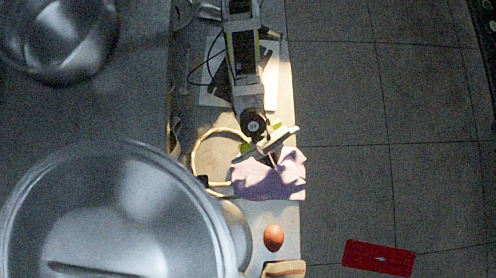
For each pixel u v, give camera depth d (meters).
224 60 1.174
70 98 0.553
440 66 2.178
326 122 2.099
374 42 2.211
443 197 1.995
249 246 0.964
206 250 0.496
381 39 2.216
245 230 0.973
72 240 0.480
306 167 2.044
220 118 1.222
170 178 0.523
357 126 2.093
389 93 2.137
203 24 1.299
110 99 0.552
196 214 0.509
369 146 2.067
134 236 0.481
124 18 0.583
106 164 0.523
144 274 0.470
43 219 0.493
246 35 0.922
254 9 0.875
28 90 0.558
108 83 0.558
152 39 0.574
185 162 1.191
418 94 2.135
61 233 0.483
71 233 0.482
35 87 0.559
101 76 0.561
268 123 1.081
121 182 0.510
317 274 1.915
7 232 0.504
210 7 1.229
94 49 0.510
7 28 0.512
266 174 1.162
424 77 2.160
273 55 1.258
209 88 1.223
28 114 0.549
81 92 0.555
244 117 0.958
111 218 0.487
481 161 2.039
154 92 0.554
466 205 1.981
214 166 1.188
